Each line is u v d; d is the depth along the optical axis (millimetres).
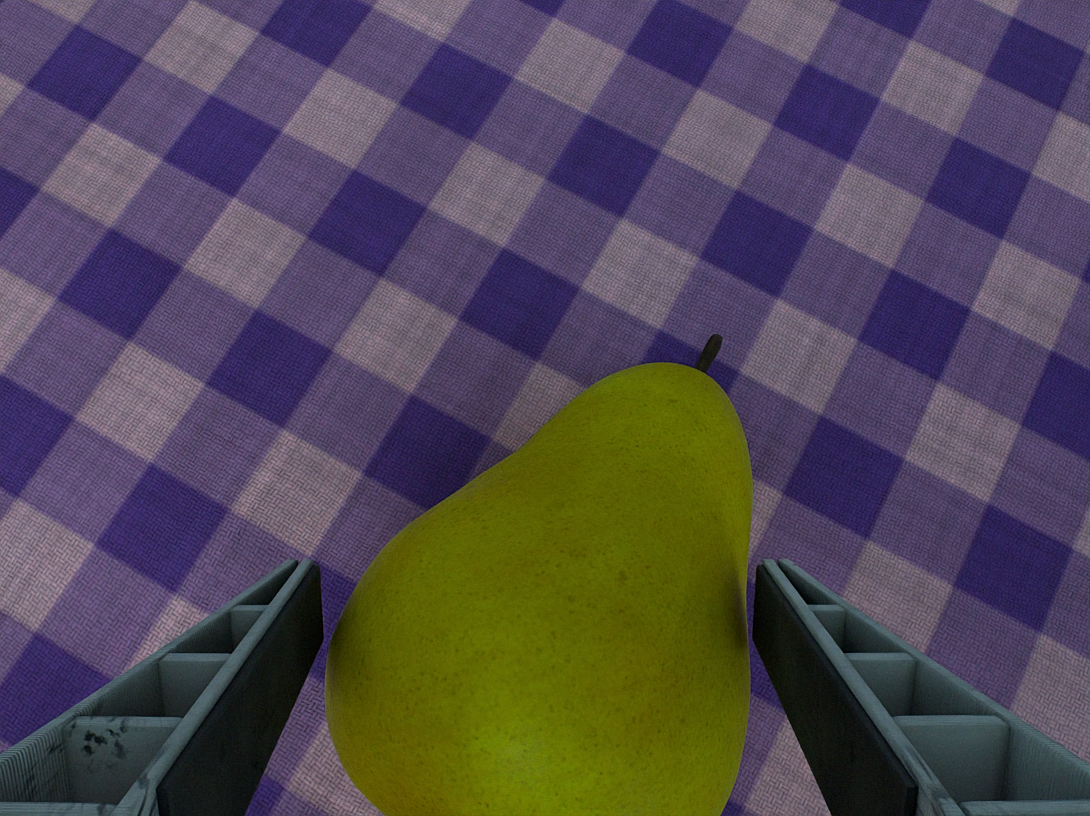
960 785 91
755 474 188
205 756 89
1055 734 176
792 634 117
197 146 205
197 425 188
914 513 187
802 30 218
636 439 146
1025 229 205
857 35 218
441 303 196
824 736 104
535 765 111
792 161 208
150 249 198
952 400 194
